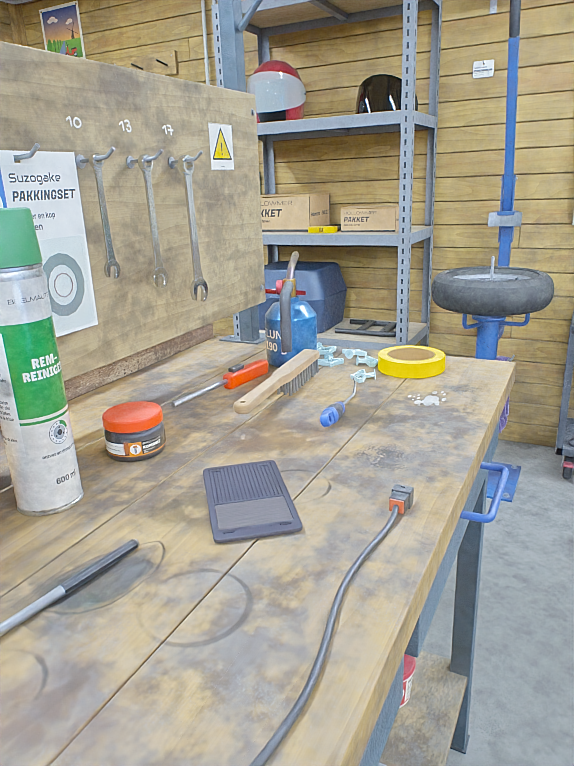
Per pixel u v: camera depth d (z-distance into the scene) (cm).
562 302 240.6
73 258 69.3
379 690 38.6
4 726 35.6
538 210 234.2
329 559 50.0
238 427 78.2
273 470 64.6
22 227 51.3
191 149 90.4
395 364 94.0
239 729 34.8
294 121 226.3
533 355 251.9
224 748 33.7
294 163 273.3
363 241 228.6
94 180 73.7
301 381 92.3
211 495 59.9
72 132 69.8
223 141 97.6
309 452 69.8
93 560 51.2
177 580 48.2
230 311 105.5
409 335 247.0
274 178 278.1
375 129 250.7
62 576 49.2
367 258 271.5
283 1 214.5
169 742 34.2
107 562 49.6
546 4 212.8
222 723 35.2
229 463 67.9
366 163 258.6
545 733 128.4
